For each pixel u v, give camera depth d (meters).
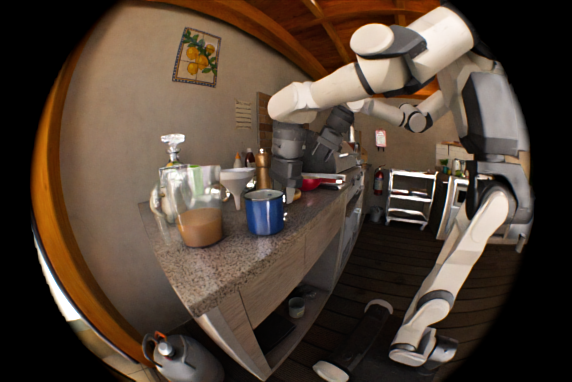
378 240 1.698
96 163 0.327
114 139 0.390
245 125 1.047
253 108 1.083
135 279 0.477
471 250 0.156
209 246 0.266
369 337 0.466
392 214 2.067
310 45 1.441
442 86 0.216
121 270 0.418
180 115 0.657
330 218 0.625
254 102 1.080
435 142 1.605
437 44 0.065
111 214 0.409
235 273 0.199
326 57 1.655
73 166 0.213
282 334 0.581
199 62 0.638
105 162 0.369
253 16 0.607
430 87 1.438
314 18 0.858
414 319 0.253
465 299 0.393
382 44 0.116
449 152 1.463
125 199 0.474
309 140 0.948
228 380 0.338
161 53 0.435
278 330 0.606
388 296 0.861
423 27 0.062
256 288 0.277
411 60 0.113
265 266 0.246
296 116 0.350
